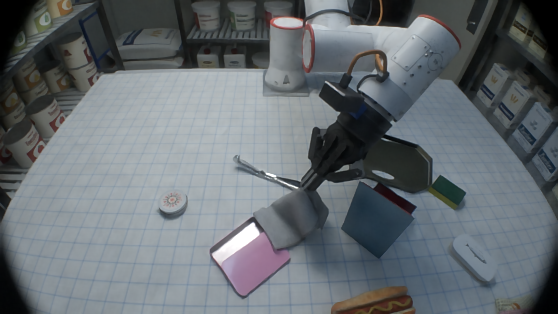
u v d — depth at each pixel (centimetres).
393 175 67.2
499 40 166.0
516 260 50.9
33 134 95.1
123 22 221.6
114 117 79.2
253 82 96.0
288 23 78.5
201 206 58.4
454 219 58.4
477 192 64.2
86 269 46.8
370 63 42.2
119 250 50.1
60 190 59.1
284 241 52.1
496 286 47.1
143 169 65.1
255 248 50.2
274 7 188.9
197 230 54.3
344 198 61.6
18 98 104.3
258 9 221.9
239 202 59.6
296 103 87.8
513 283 47.3
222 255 50.8
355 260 51.2
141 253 50.1
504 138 125.2
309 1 41.9
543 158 106.4
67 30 159.2
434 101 93.3
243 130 77.1
